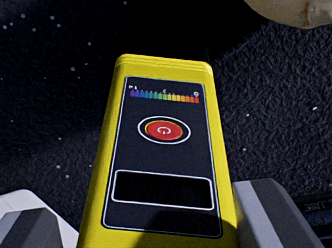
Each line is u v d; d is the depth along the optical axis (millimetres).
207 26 214
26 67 223
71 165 247
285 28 214
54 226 99
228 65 222
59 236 101
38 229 93
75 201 257
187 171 120
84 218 106
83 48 219
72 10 211
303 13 176
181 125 137
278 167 246
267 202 90
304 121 235
